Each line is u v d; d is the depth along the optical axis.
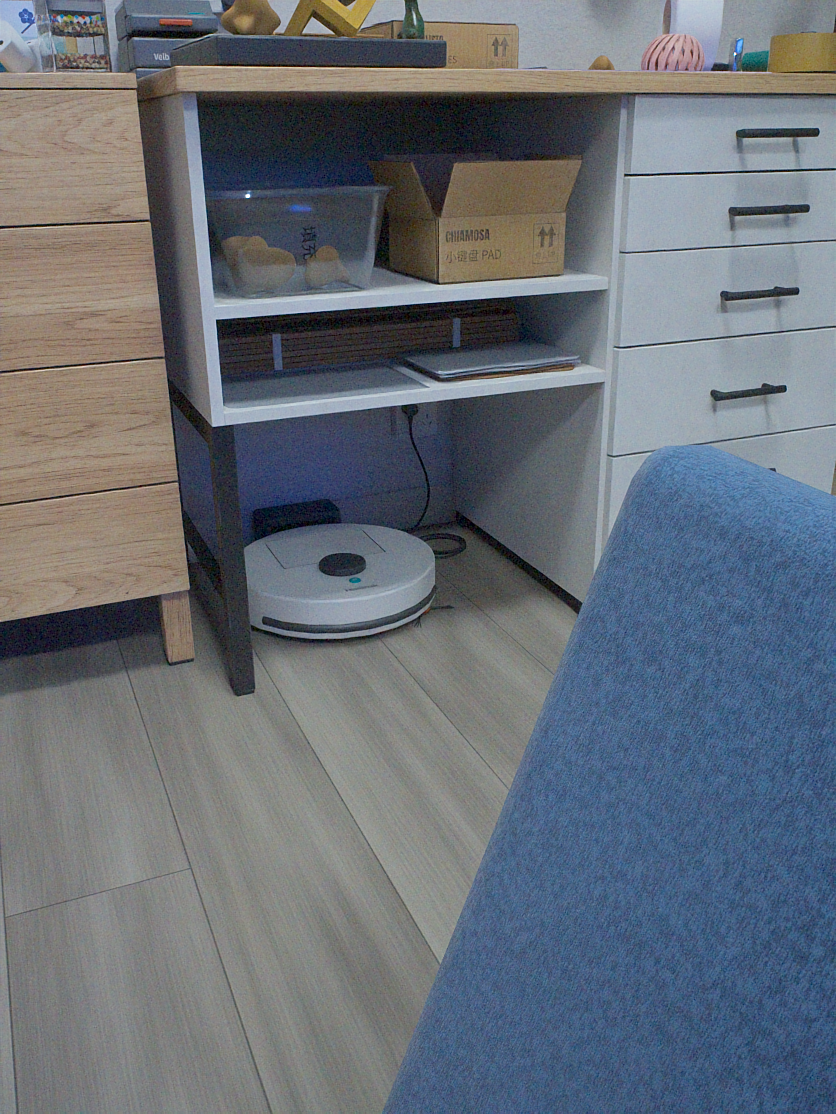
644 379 1.474
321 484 1.945
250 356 1.476
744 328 1.512
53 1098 0.836
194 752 1.306
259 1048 0.880
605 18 1.839
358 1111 0.822
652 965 0.307
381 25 1.559
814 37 1.407
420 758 1.287
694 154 1.377
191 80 1.095
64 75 1.168
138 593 1.426
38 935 1.008
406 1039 0.887
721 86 1.344
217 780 1.249
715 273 1.458
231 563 1.357
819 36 1.406
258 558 1.690
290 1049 0.879
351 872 1.089
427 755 1.293
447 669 1.500
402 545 1.735
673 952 0.301
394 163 1.347
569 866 0.349
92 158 1.211
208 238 1.188
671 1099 0.291
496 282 1.386
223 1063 0.866
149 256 1.275
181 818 1.180
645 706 0.331
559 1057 0.336
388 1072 0.856
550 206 1.386
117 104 1.201
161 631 1.628
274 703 1.417
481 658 1.530
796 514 0.297
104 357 1.297
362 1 1.230
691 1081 0.286
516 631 1.612
